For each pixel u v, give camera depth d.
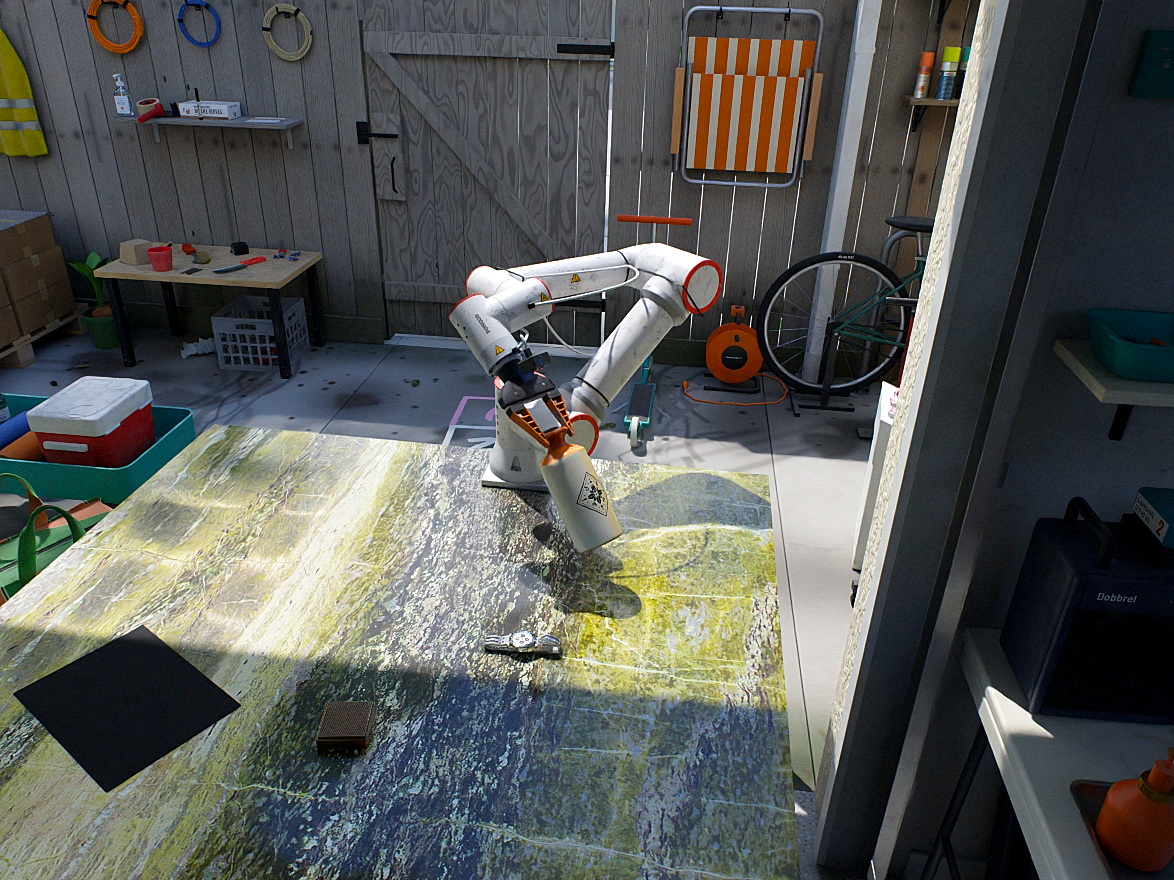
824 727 2.296
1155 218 1.232
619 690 1.389
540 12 3.796
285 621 1.517
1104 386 1.171
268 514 1.813
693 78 3.737
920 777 1.777
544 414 1.782
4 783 1.202
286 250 4.327
